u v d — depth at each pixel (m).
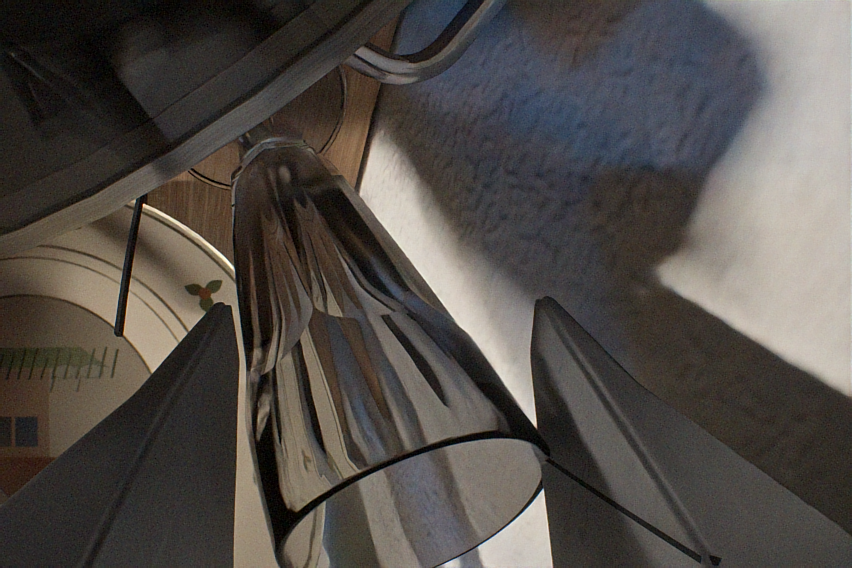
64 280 0.176
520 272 0.154
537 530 0.146
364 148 0.254
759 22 0.084
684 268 0.105
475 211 0.173
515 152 0.154
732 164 0.093
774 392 0.086
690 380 0.103
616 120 0.120
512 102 0.154
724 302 0.096
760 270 0.089
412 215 0.211
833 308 0.076
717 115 0.096
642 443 0.059
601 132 0.124
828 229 0.076
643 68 0.111
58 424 0.148
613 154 0.121
